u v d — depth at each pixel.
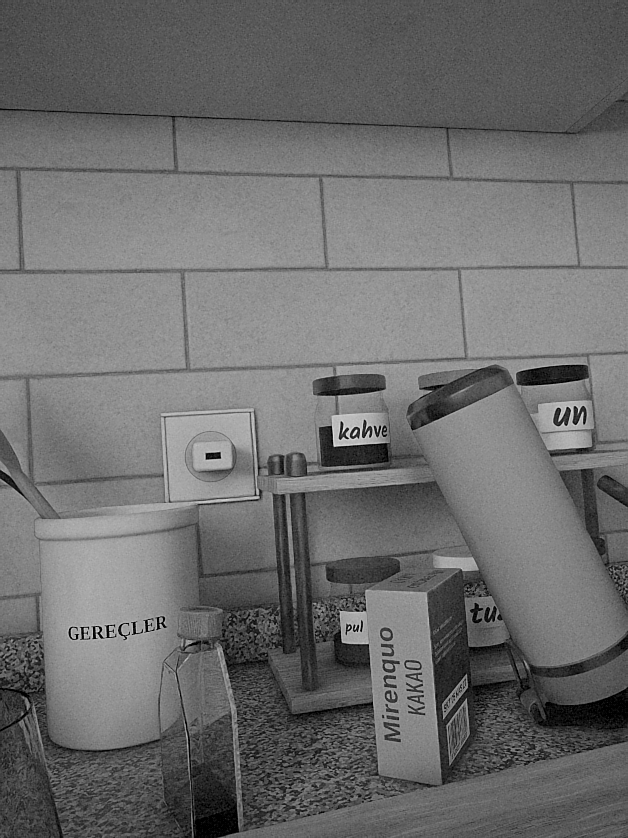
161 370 0.642
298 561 0.496
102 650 0.448
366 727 0.454
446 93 0.653
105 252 0.638
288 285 0.674
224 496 0.636
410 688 0.376
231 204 0.668
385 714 0.383
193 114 0.659
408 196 0.710
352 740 0.435
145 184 0.651
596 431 0.740
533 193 0.743
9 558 0.599
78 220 0.634
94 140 0.643
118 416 0.629
